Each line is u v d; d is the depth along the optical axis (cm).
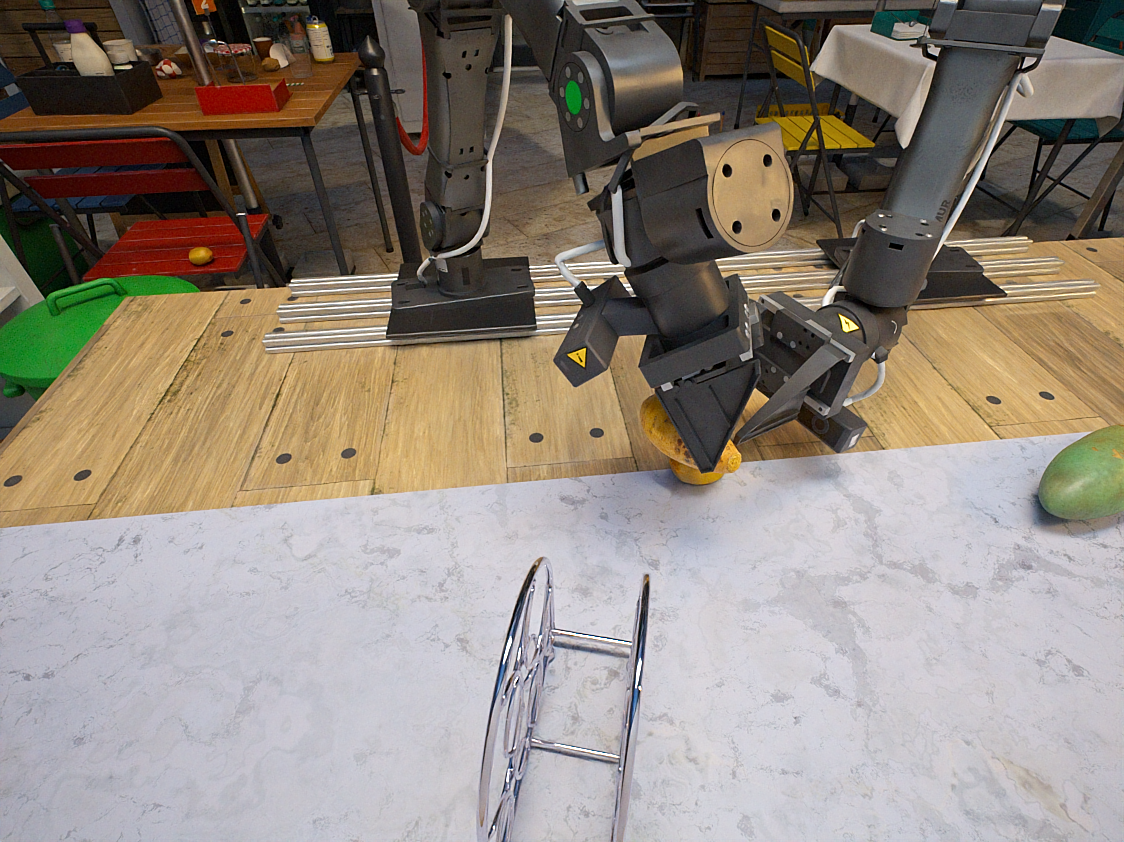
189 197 243.7
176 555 51.9
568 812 37.4
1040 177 226.1
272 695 42.9
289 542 52.8
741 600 48.4
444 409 66.4
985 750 40.0
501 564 51.0
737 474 58.7
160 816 37.3
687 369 39.4
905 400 67.2
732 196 30.5
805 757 39.7
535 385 69.5
